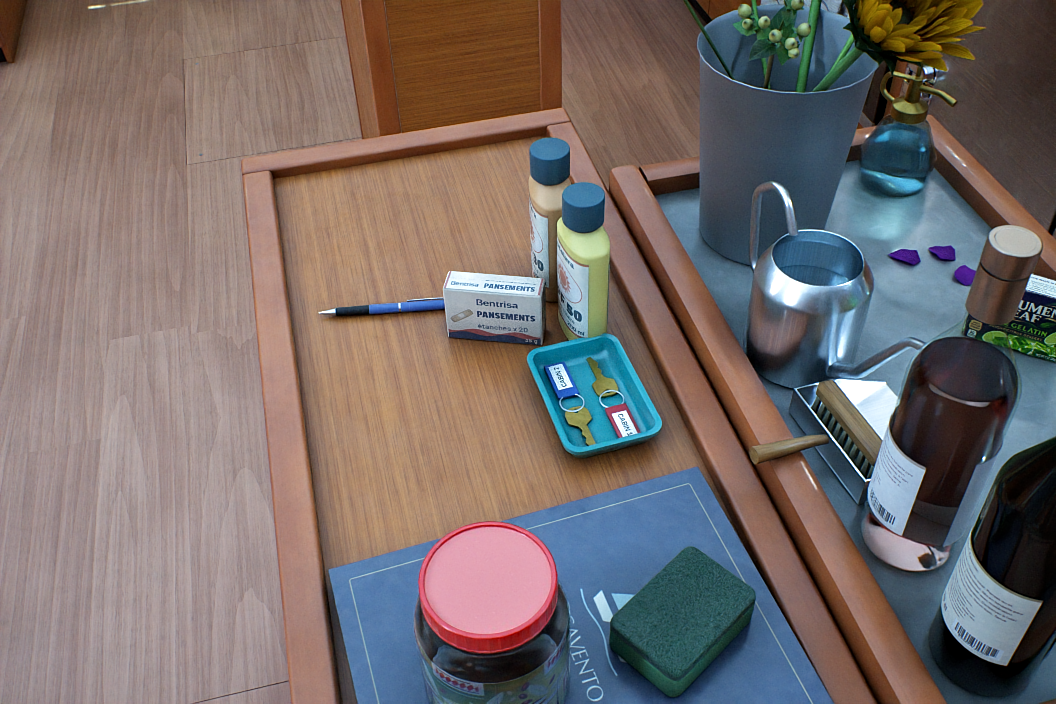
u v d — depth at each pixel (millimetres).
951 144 1199
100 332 2429
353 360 1026
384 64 1883
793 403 926
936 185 1181
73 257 2633
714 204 1063
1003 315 652
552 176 987
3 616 1890
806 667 749
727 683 742
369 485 913
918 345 809
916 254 1089
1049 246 1063
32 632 1865
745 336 982
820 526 824
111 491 2090
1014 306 649
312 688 761
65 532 2021
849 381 939
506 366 1014
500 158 1270
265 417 957
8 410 2258
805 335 911
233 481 2100
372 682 751
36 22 3563
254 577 1935
